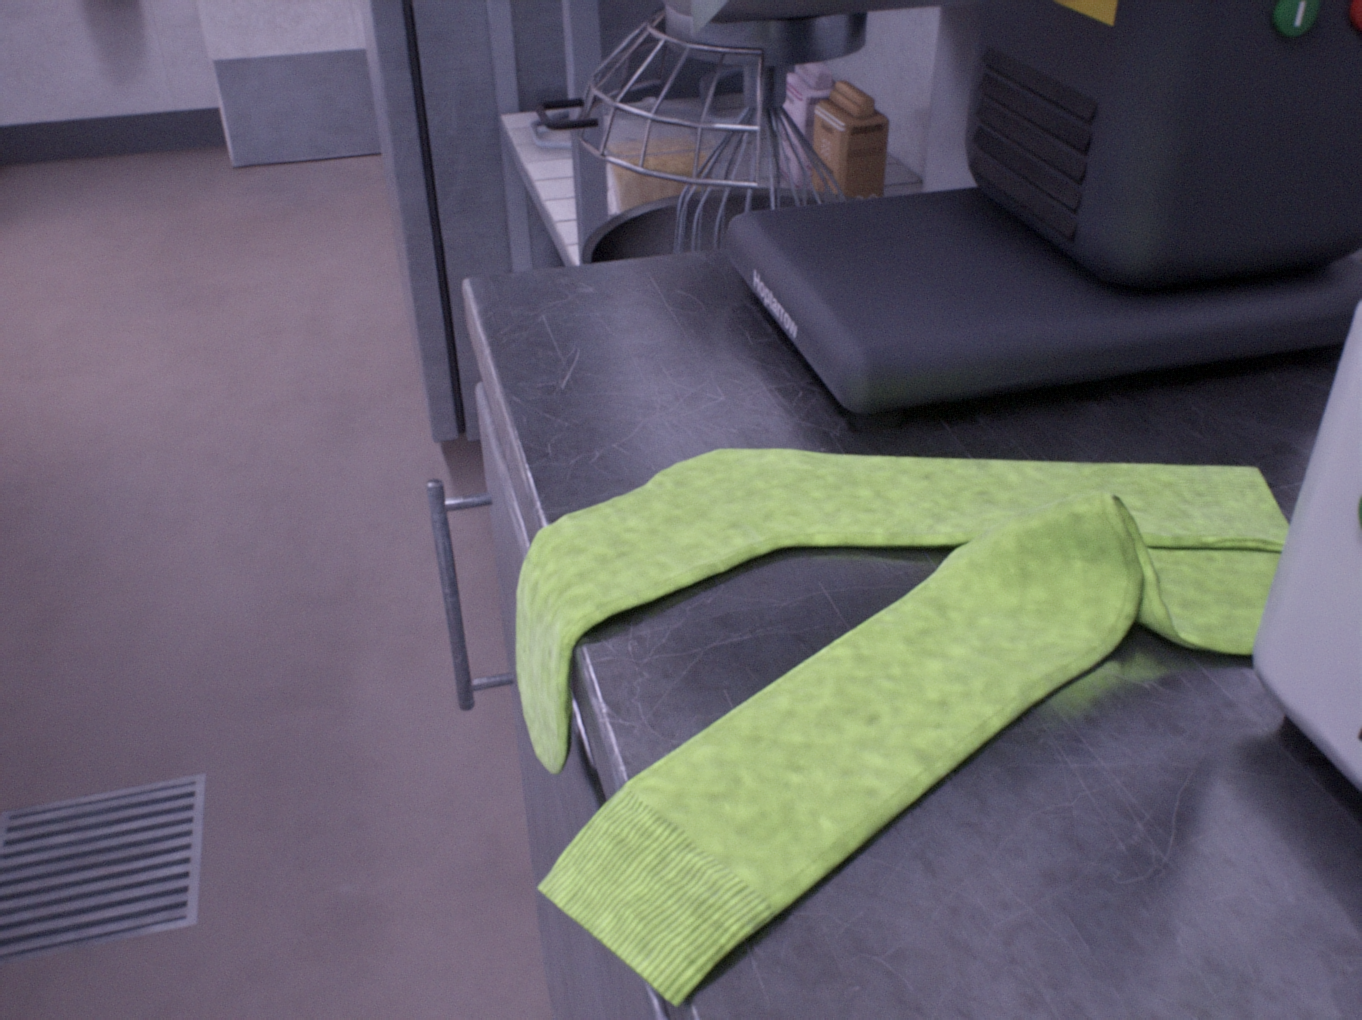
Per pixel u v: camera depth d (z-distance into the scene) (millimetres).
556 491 631
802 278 723
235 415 2564
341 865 1596
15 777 1731
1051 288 705
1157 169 637
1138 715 492
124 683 1889
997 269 728
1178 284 691
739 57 1006
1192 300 690
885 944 406
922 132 1699
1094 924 411
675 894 416
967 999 389
